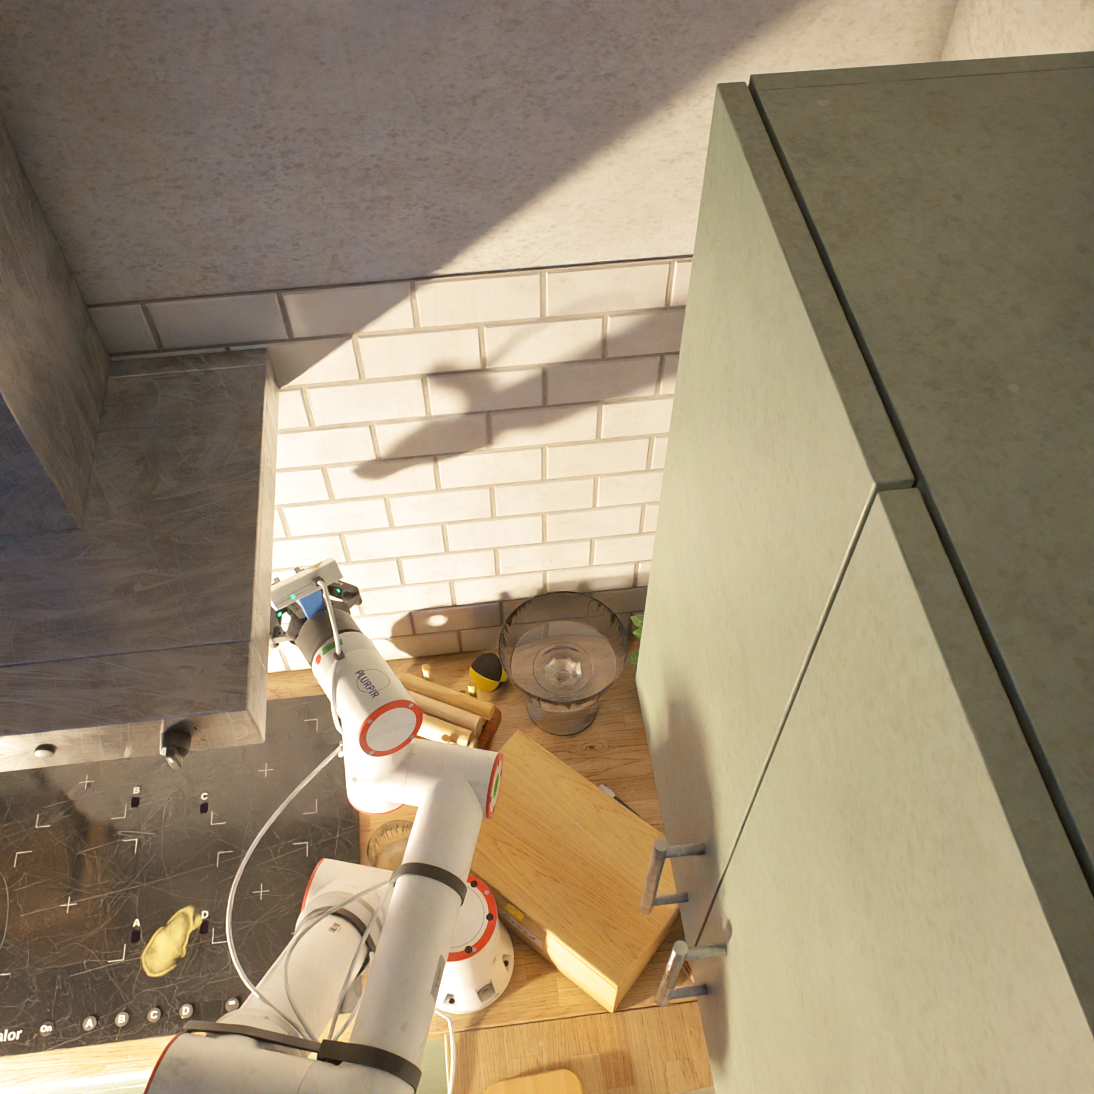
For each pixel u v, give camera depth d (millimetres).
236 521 1083
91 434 1133
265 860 1628
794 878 615
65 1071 1457
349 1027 1490
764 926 699
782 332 536
